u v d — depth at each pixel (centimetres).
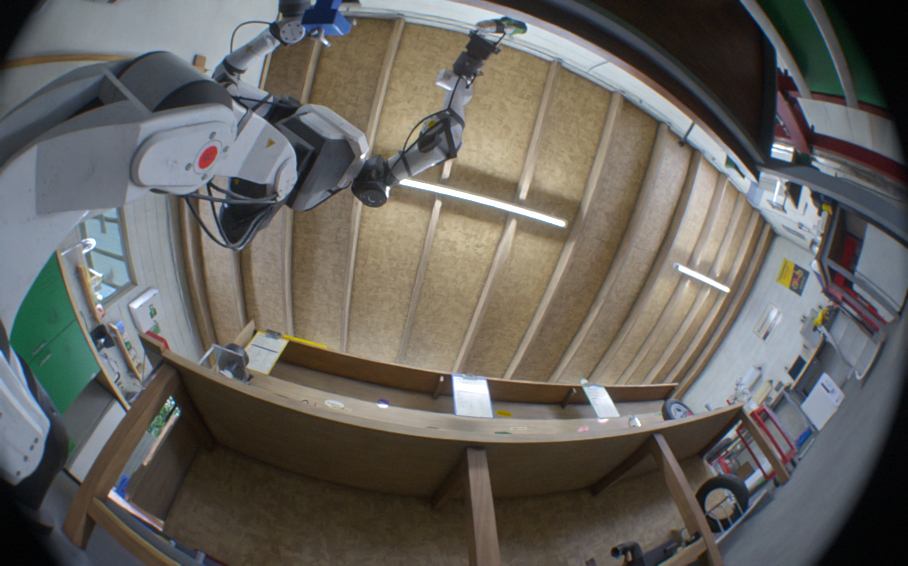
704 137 147.8
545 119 175.4
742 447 104.8
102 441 67.5
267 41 47.8
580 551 80.0
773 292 213.5
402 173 83.6
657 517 90.0
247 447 93.2
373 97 180.1
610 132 177.1
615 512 100.2
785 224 157.7
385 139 194.8
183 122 15.4
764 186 139.1
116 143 9.6
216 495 71.6
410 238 229.7
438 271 242.9
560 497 113.5
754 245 230.2
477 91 179.3
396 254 235.6
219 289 249.3
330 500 94.1
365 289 249.9
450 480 91.6
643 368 313.1
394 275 244.1
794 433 100.3
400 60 167.8
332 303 256.2
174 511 51.7
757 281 250.4
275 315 262.8
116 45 24.6
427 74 173.4
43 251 6.0
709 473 111.9
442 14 133.8
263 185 49.0
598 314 250.2
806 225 107.6
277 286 247.9
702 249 220.0
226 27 74.3
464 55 72.5
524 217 222.6
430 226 211.2
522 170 204.2
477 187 212.0
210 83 17.5
